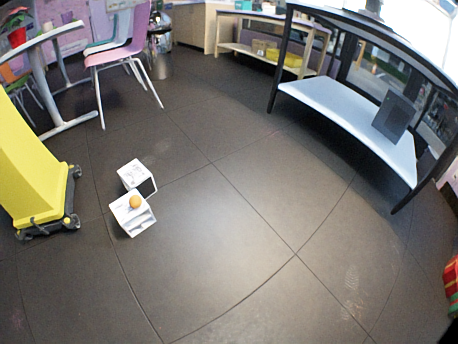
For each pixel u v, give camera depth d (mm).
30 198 458
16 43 450
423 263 373
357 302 401
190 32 2618
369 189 811
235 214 739
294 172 907
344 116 951
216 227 697
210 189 827
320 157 995
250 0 2086
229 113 1292
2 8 1329
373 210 707
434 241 425
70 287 458
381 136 835
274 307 464
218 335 404
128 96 1496
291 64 1591
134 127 1155
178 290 518
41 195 482
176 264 586
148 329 406
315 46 1691
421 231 525
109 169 893
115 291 488
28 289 382
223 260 602
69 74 2308
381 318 293
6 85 2787
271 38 2066
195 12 2256
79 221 662
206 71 1956
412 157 706
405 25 542
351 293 439
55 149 998
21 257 473
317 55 1653
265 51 1841
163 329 412
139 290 505
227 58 2448
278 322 421
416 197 719
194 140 1067
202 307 478
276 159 973
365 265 510
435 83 492
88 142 1047
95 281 501
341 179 871
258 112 1322
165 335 396
